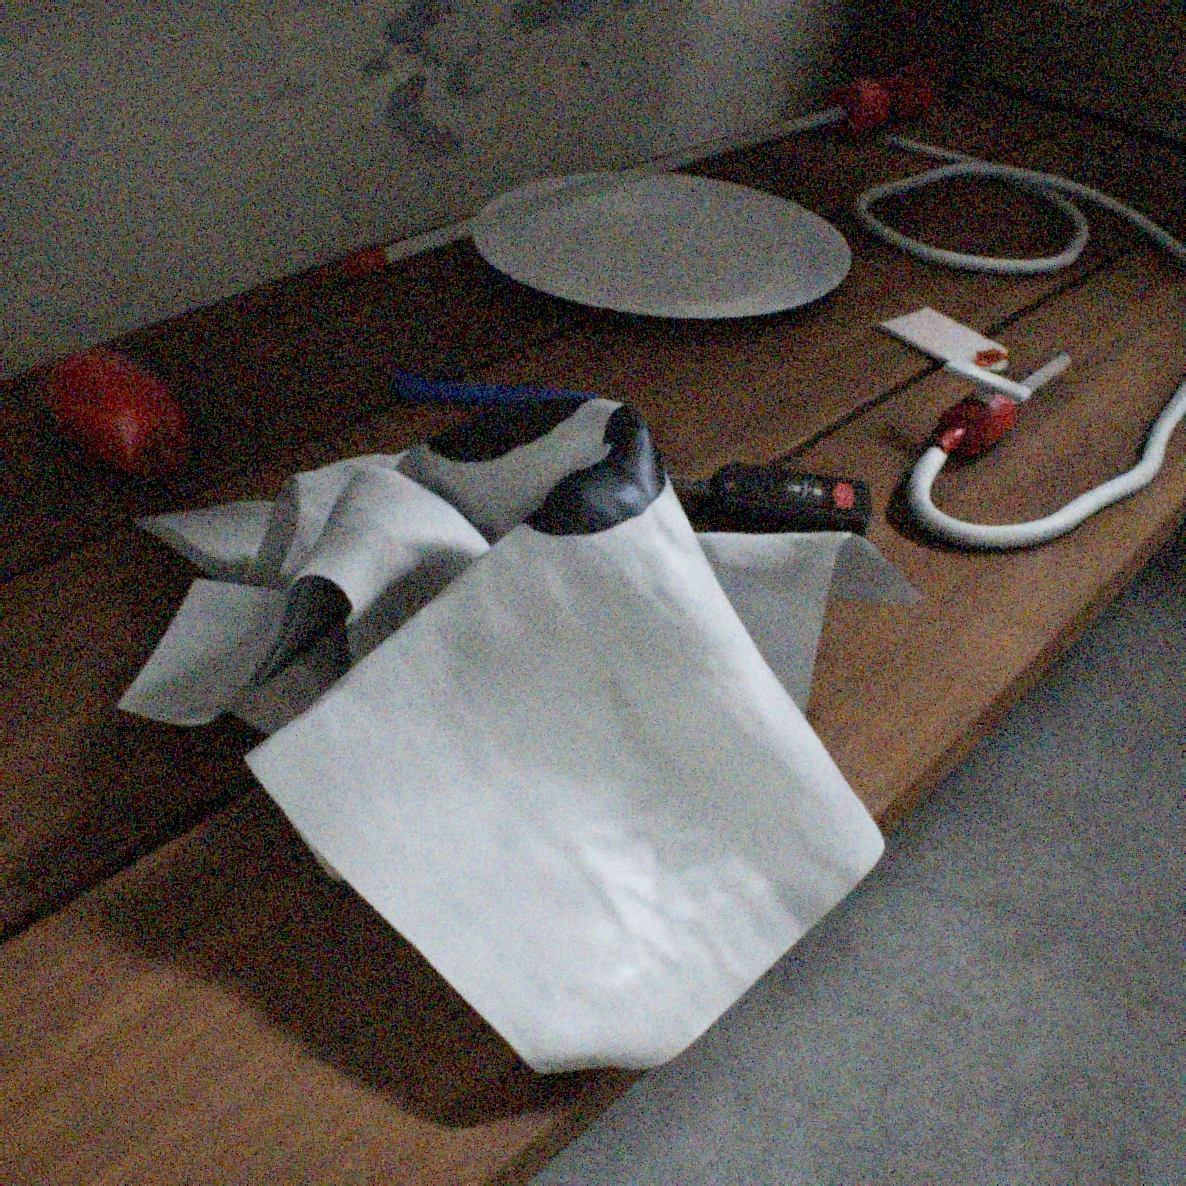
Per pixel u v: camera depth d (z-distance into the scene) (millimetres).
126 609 485
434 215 896
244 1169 311
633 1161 549
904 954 651
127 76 667
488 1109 332
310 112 773
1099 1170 552
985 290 788
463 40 838
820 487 562
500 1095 335
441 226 805
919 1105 579
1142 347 743
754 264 786
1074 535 573
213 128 726
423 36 809
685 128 1064
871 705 472
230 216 765
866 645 500
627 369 666
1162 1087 589
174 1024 343
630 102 996
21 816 398
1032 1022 619
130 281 732
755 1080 587
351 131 805
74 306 710
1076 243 845
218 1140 316
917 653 498
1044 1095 585
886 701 474
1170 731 801
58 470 558
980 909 677
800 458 608
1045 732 794
